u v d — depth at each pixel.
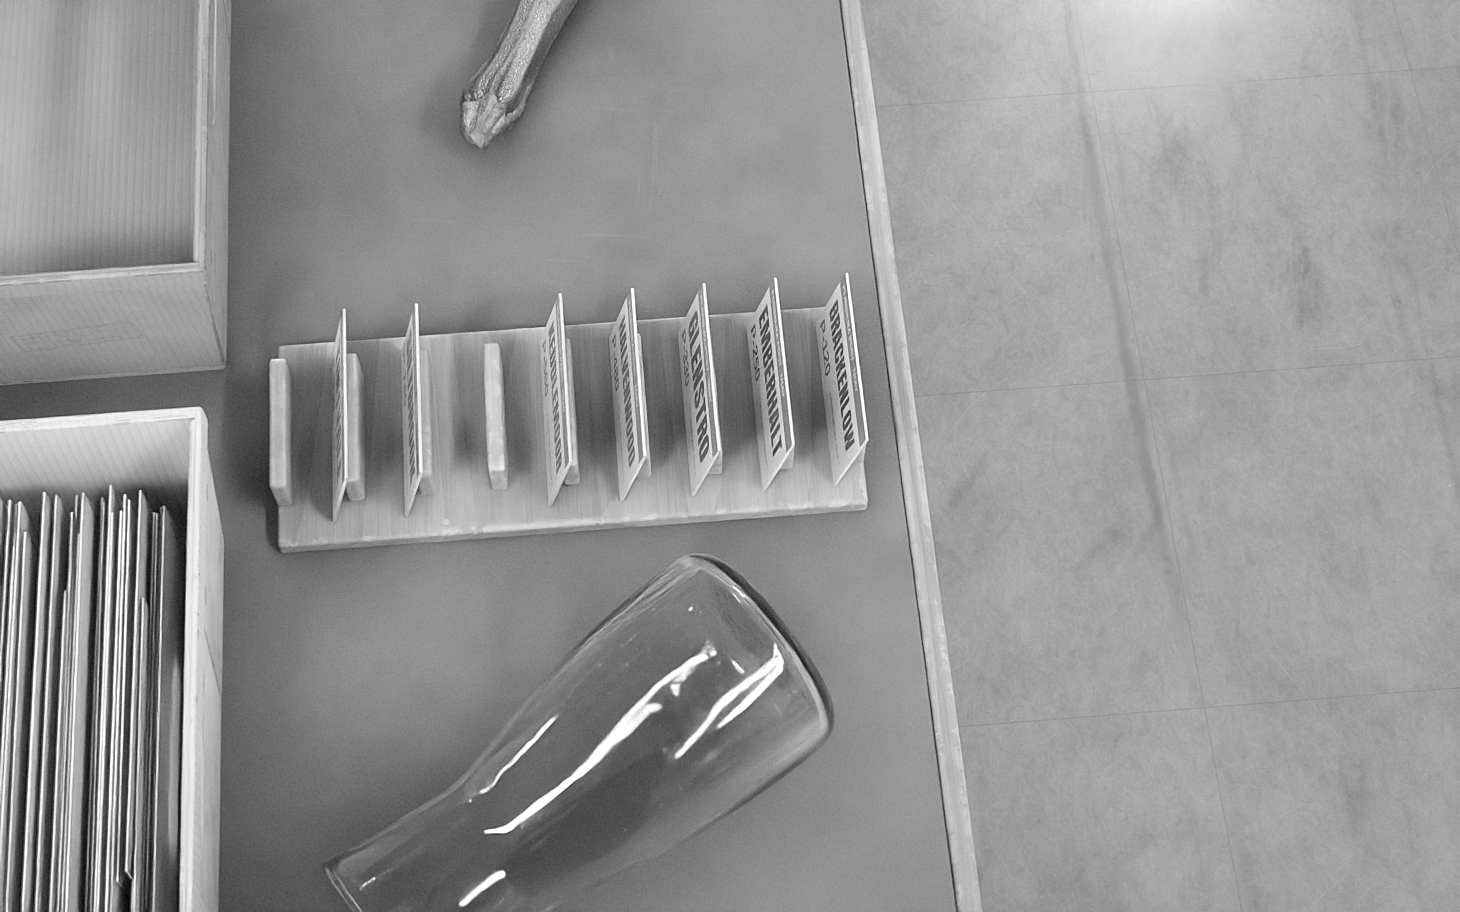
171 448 1.008
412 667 1.065
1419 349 2.043
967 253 2.087
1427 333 2.050
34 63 1.208
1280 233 2.096
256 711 1.056
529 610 1.078
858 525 1.097
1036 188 2.117
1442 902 1.825
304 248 1.164
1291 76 2.171
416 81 1.209
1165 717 1.893
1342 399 2.021
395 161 1.187
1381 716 1.893
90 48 1.212
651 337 1.130
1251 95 2.162
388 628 1.074
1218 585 1.944
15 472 1.015
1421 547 1.959
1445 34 2.192
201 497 0.973
